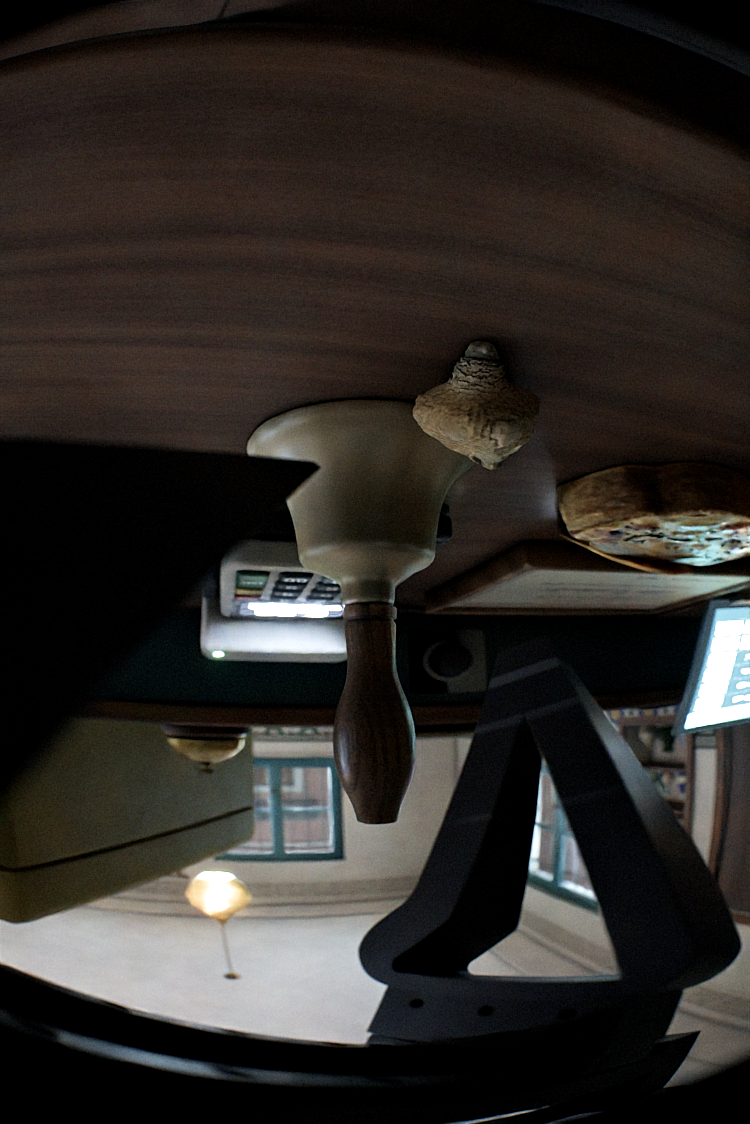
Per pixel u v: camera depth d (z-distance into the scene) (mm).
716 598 512
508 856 76
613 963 1972
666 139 68
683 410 185
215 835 1052
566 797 71
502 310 136
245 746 1274
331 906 3762
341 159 84
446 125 73
